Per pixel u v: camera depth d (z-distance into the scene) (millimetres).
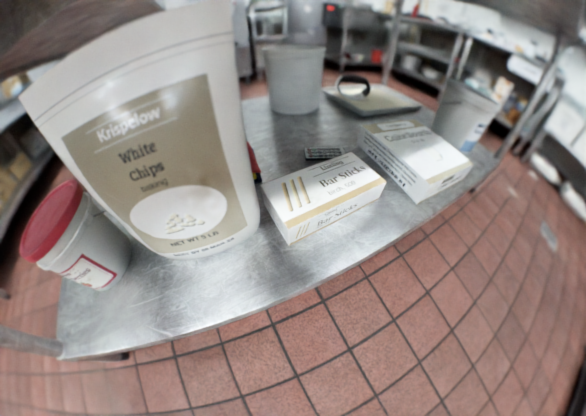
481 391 257
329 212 335
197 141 184
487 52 1077
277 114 696
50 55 179
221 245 320
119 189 173
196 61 137
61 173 1029
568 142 540
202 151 194
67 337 191
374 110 671
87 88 101
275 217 353
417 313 456
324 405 325
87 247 216
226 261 332
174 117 158
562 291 345
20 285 383
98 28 240
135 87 126
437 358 362
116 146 146
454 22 1220
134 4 217
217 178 225
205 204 237
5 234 530
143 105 138
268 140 574
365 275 547
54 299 407
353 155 424
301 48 521
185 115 162
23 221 673
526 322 339
